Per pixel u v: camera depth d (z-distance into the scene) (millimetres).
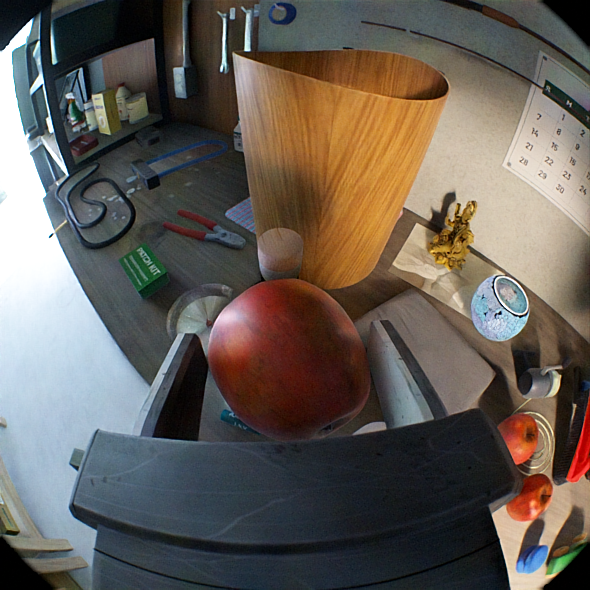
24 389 1025
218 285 392
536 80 220
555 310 442
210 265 451
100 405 1087
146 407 72
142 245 438
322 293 121
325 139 232
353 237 341
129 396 1141
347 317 122
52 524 605
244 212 532
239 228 506
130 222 495
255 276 442
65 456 882
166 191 578
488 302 348
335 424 114
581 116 182
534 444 222
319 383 96
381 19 316
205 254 465
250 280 436
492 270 487
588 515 146
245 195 569
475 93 324
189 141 747
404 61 289
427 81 276
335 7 337
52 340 1247
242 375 100
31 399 1005
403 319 376
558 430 284
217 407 320
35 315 1328
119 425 1048
